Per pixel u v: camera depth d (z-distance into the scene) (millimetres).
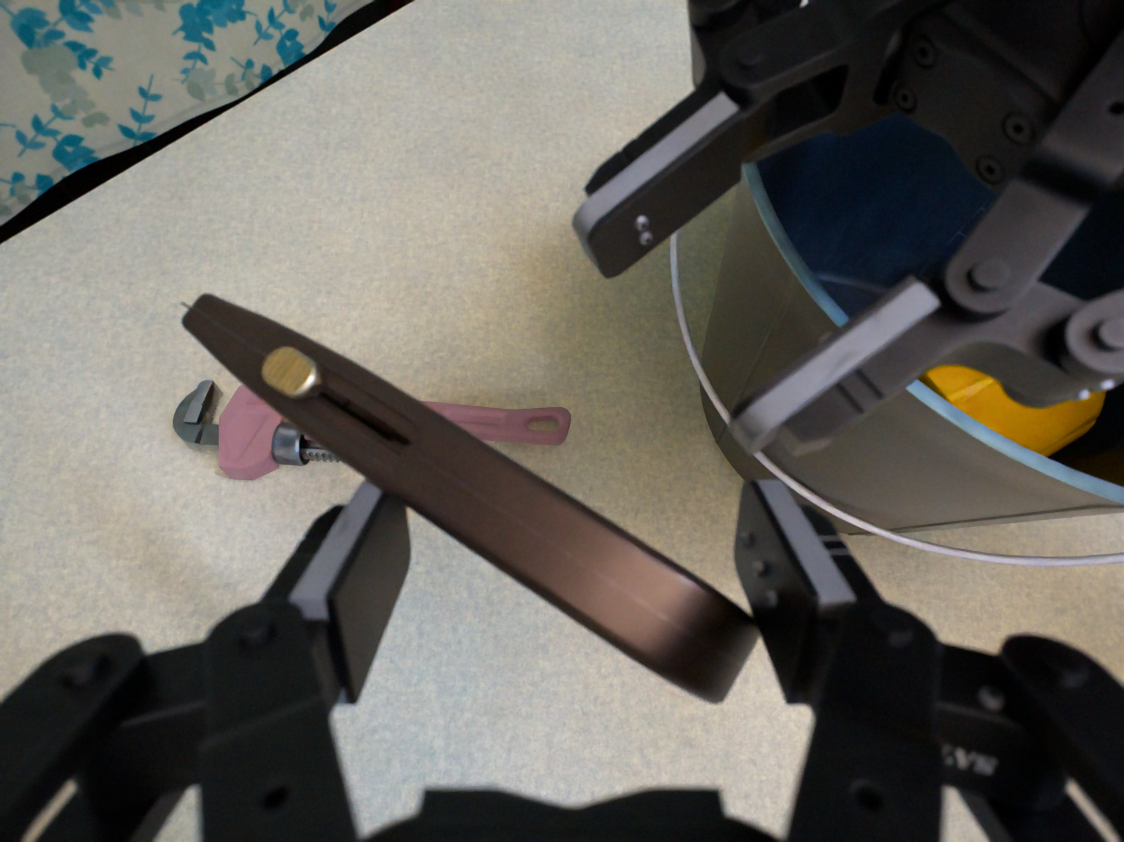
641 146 122
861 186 442
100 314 456
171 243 485
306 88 562
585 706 378
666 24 637
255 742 60
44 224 483
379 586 108
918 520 336
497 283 495
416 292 485
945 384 324
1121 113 93
